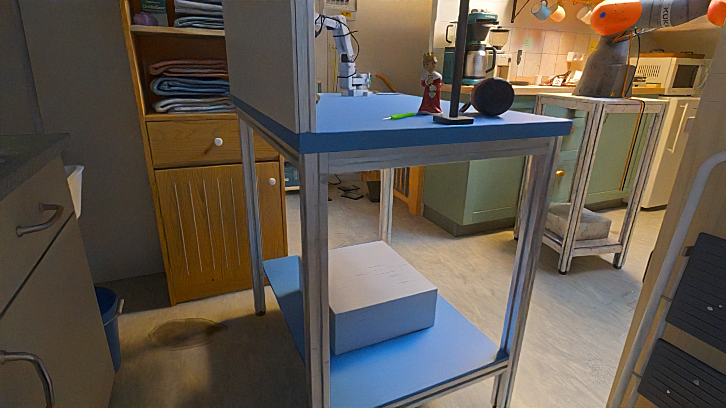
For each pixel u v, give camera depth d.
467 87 2.115
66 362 0.812
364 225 2.551
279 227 1.747
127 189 1.743
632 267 2.105
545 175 0.918
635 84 2.757
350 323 1.064
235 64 1.135
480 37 2.155
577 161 2.314
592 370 1.373
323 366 0.811
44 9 1.440
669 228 0.984
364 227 2.519
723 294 0.857
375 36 3.175
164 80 1.449
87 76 1.555
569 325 1.611
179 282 1.636
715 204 0.891
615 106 1.733
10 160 0.687
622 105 1.739
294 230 2.444
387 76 3.331
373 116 0.852
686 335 0.979
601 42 1.897
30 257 0.709
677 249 0.938
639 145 2.806
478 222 2.372
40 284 0.736
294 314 1.249
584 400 1.247
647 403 1.089
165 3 1.506
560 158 2.497
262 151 1.607
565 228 2.045
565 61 2.840
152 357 1.374
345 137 0.657
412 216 2.727
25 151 0.754
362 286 1.164
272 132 0.808
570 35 2.781
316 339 0.781
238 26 1.000
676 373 0.944
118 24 1.543
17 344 0.623
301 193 0.695
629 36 1.830
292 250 2.183
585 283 1.932
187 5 1.380
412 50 3.351
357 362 1.056
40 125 1.430
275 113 0.733
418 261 2.101
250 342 1.460
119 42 1.563
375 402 0.933
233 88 1.243
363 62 3.203
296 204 2.893
